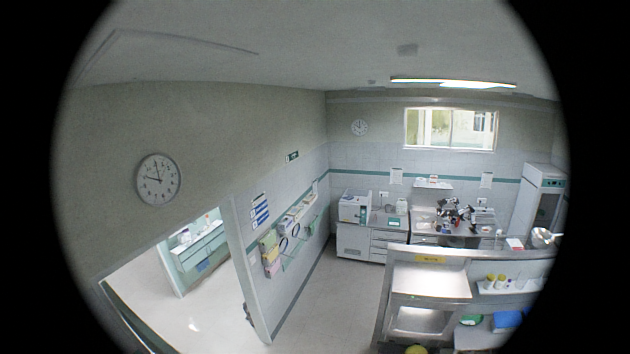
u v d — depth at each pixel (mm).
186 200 1263
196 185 1338
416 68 1318
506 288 1241
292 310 2821
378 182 3809
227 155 1605
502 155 2827
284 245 2566
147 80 928
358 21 536
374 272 3450
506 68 910
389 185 3747
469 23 444
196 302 2894
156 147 1048
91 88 658
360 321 2547
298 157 2818
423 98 3080
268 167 2162
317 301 2964
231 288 3246
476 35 525
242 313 2758
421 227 3122
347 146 3831
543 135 2397
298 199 2887
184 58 690
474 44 624
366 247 3542
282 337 2381
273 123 2199
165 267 2718
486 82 1456
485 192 3101
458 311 1208
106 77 612
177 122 1167
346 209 3385
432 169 3377
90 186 704
